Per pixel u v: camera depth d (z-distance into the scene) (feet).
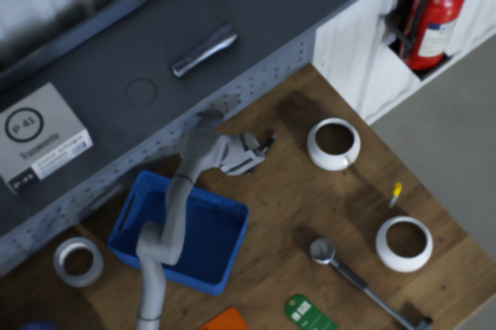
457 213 9.396
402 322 5.908
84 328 5.966
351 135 6.547
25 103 4.035
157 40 4.397
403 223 6.258
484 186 9.521
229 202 5.994
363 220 6.269
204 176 6.420
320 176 6.412
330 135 6.548
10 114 4.012
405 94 9.832
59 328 5.968
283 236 6.225
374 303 6.020
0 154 3.930
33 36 4.370
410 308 6.004
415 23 7.086
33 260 6.168
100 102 4.255
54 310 6.019
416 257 5.972
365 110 9.240
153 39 4.399
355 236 6.220
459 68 10.127
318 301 6.030
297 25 4.426
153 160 6.215
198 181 6.404
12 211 4.027
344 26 7.029
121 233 6.048
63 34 4.263
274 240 6.213
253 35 4.404
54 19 4.337
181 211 4.828
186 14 4.459
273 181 6.399
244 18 4.446
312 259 6.102
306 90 6.706
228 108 6.377
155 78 4.307
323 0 4.486
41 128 3.982
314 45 6.826
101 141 4.169
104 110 4.237
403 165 6.443
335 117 6.610
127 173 6.090
